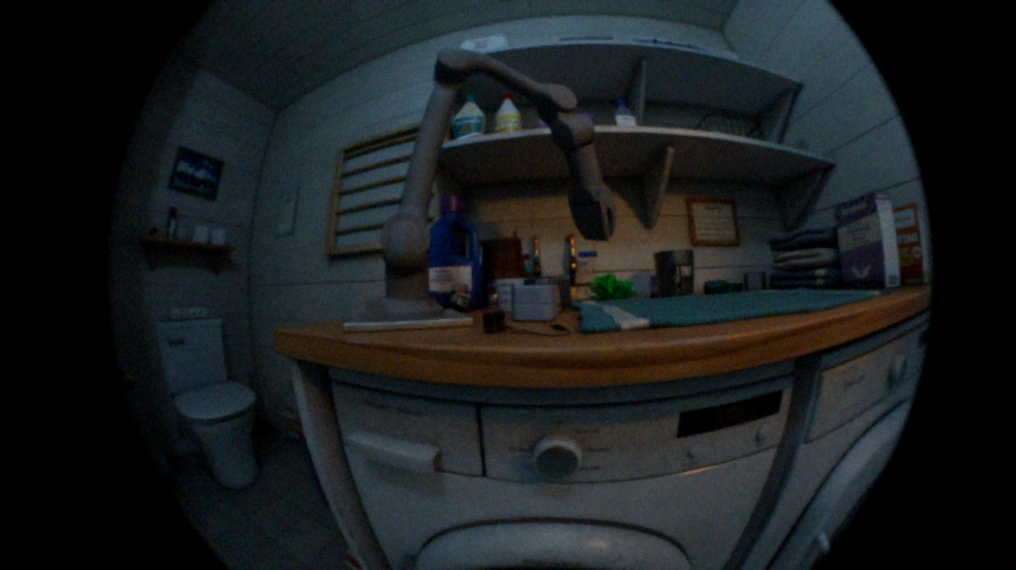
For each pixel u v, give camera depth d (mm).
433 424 245
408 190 336
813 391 168
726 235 783
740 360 161
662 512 204
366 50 1000
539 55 650
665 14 802
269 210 1152
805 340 148
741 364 160
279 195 1122
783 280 531
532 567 185
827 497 115
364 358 209
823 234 371
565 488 224
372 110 1047
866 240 239
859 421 136
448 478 244
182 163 594
